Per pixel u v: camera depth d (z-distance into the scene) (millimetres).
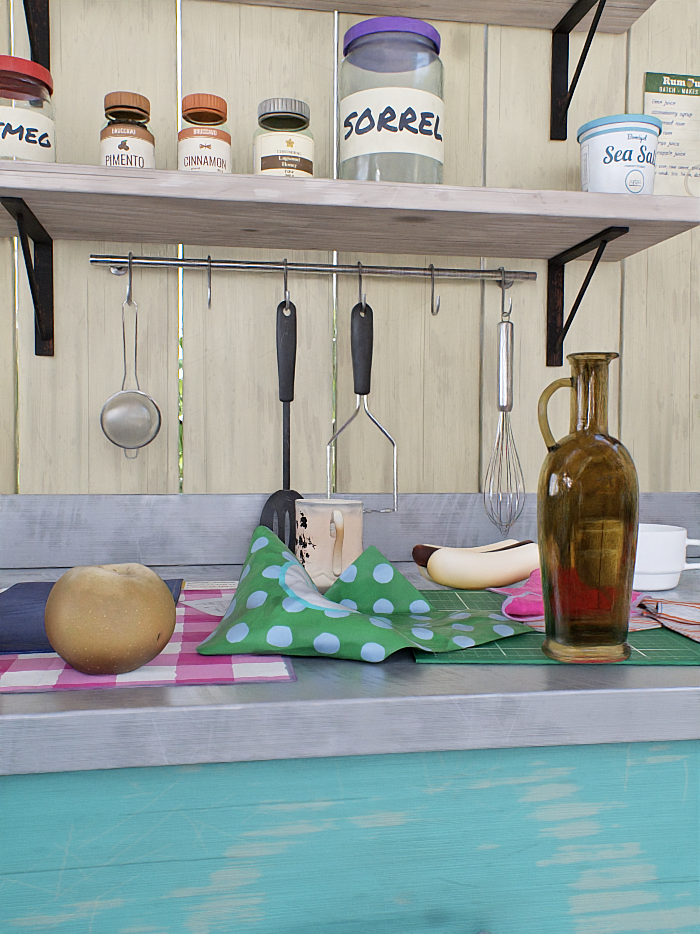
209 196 912
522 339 1206
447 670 607
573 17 1148
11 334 1103
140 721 518
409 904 569
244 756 529
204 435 1141
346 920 562
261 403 1152
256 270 1106
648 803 593
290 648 625
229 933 551
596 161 1074
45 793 531
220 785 547
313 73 1149
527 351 1208
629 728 567
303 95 1148
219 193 913
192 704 526
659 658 634
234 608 670
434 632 668
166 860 543
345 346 1168
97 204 938
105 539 1103
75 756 513
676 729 573
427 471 1191
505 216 976
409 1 1119
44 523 1091
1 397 1103
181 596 890
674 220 996
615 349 1228
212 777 546
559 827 583
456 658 628
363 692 552
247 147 1139
